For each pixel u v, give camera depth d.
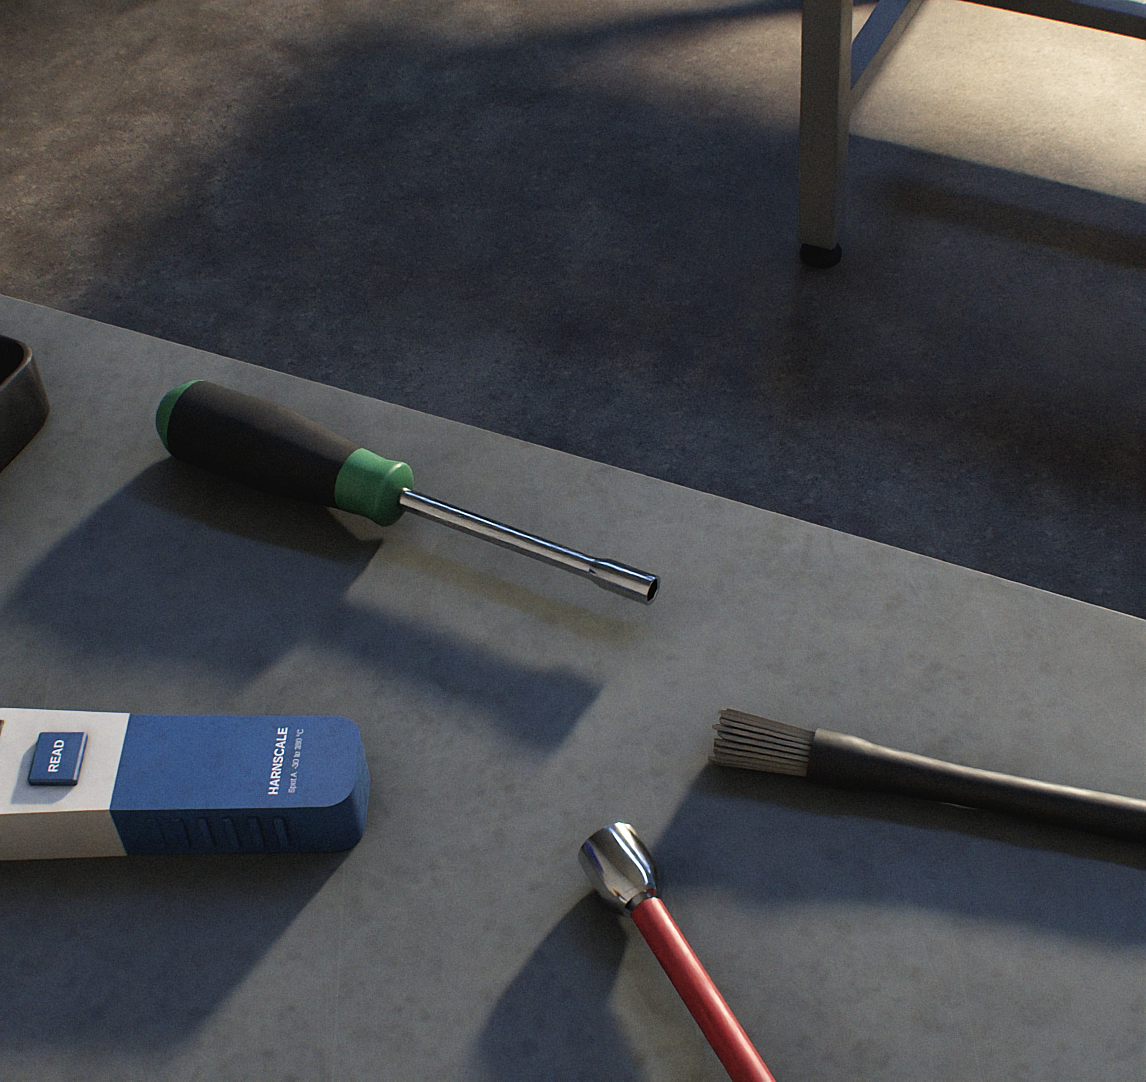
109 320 2.046
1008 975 0.556
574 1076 0.543
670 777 0.616
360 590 0.680
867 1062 0.540
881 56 1.998
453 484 0.715
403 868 0.598
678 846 0.597
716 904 0.581
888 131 2.198
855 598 0.663
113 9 2.515
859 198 2.111
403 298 2.037
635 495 0.705
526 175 2.178
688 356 1.943
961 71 2.280
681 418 1.881
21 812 0.589
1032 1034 0.542
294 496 0.702
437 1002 0.563
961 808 0.599
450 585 0.679
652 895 0.567
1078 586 1.698
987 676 0.636
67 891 0.598
